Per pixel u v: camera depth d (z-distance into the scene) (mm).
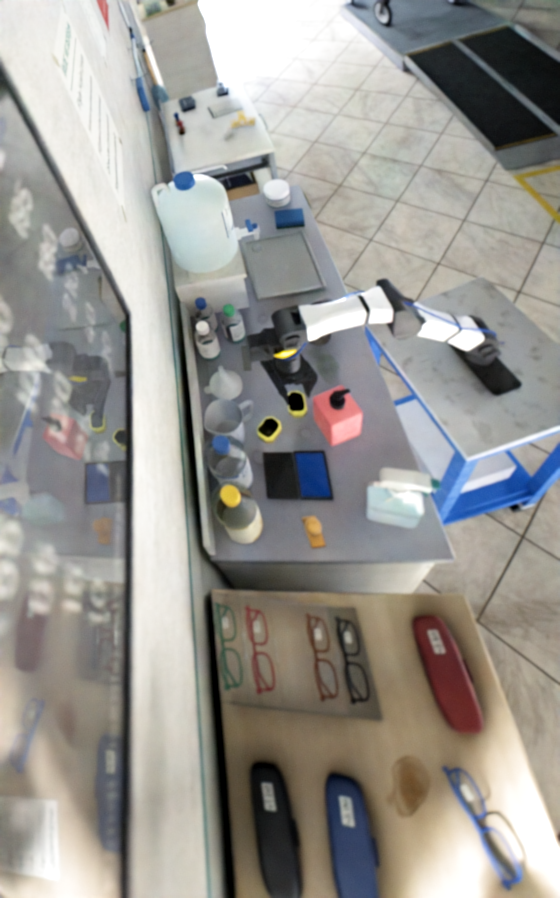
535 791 507
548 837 472
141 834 392
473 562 1217
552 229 1783
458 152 2301
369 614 748
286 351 1012
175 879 434
